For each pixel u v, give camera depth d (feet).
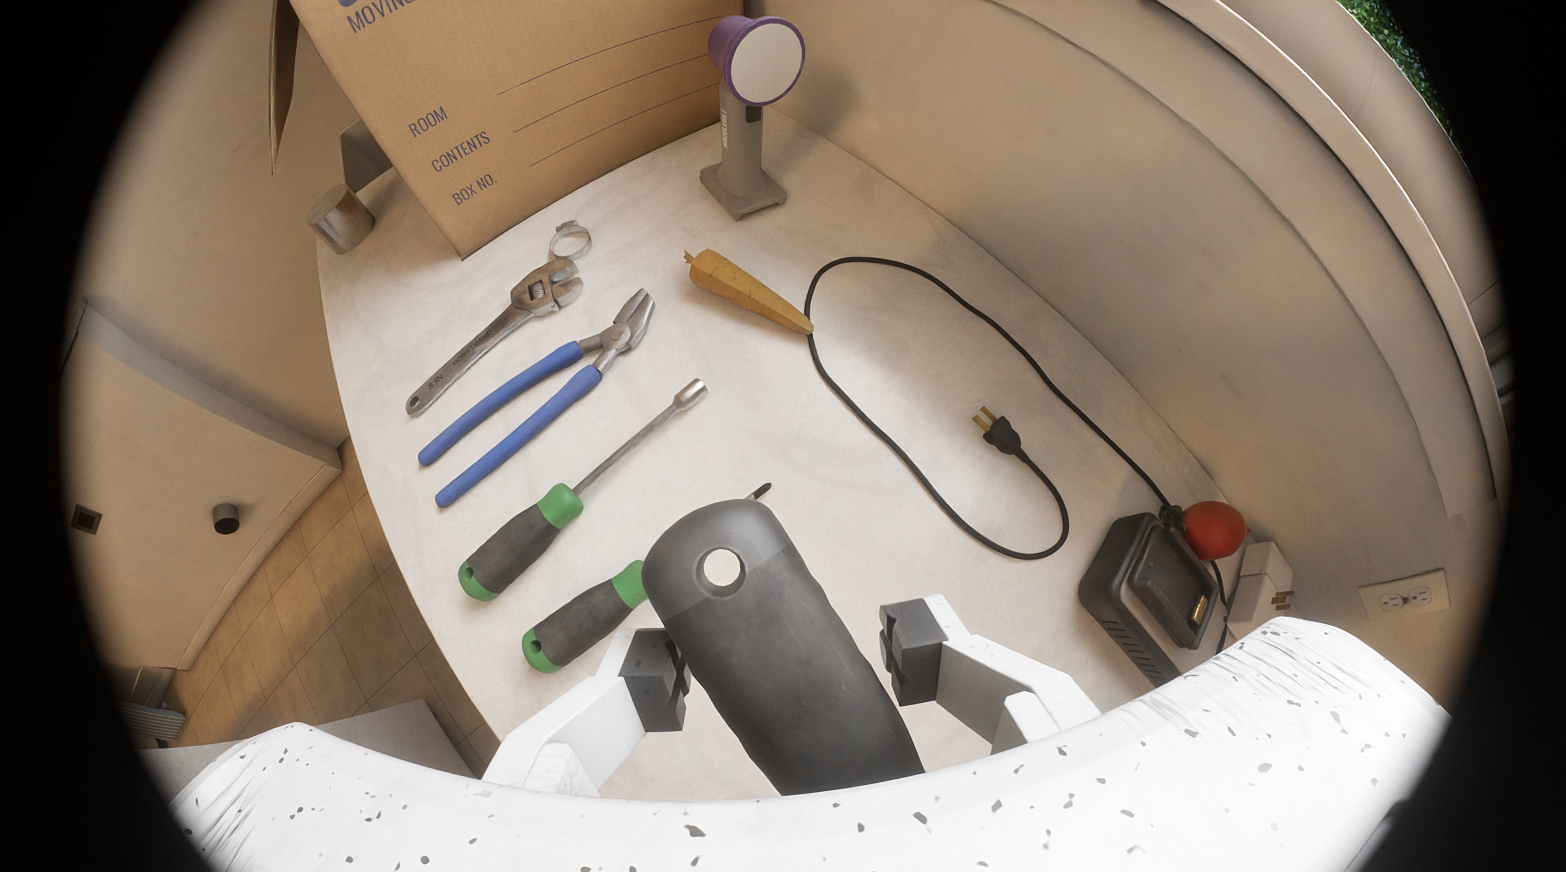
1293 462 0.779
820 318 1.149
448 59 0.666
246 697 2.171
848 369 1.094
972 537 0.948
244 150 1.236
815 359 1.079
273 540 2.965
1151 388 1.129
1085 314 1.188
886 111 1.239
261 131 1.275
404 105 0.668
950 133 1.132
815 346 1.099
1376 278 0.368
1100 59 0.660
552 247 1.168
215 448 1.939
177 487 1.599
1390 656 0.484
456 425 0.895
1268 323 0.696
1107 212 0.922
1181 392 1.040
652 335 1.086
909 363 1.118
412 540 0.817
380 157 2.199
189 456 1.674
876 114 1.277
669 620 0.225
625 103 1.157
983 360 1.147
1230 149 0.538
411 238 1.182
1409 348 0.337
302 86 1.341
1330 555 0.727
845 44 1.138
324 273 1.104
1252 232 0.622
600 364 0.996
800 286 1.188
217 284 1.564
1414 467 0.395
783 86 0.902
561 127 1.067
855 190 1.386
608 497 0.915
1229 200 0.630
